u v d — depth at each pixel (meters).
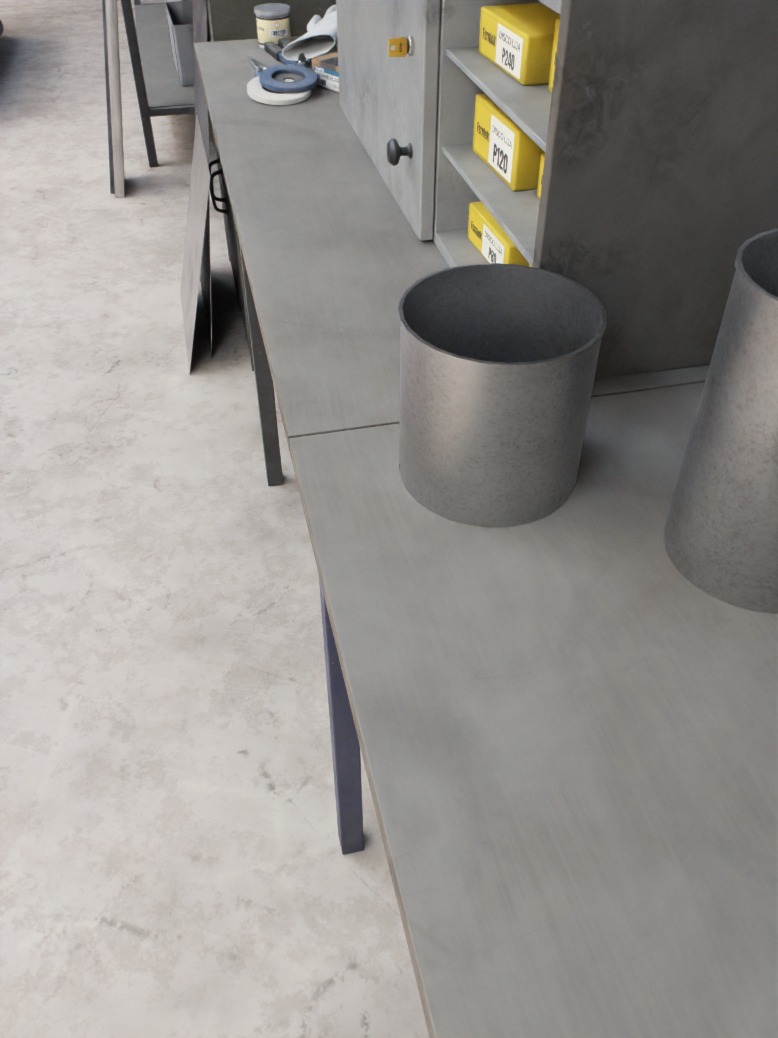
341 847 1.561
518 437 0.731
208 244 2.636
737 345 0.619
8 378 2.737
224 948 1.453
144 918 1.490
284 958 1.441
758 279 0.675
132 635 1.958
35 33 5.911
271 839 1.597
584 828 0.578
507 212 0.983
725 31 0.756
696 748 0.623
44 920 1.488
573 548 0.775
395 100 1.240
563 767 0.612
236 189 1.383
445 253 1.184
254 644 1.939
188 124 4.503
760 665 0.678
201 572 2.104
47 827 1.615
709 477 0.683
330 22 1.865
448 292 0.816
